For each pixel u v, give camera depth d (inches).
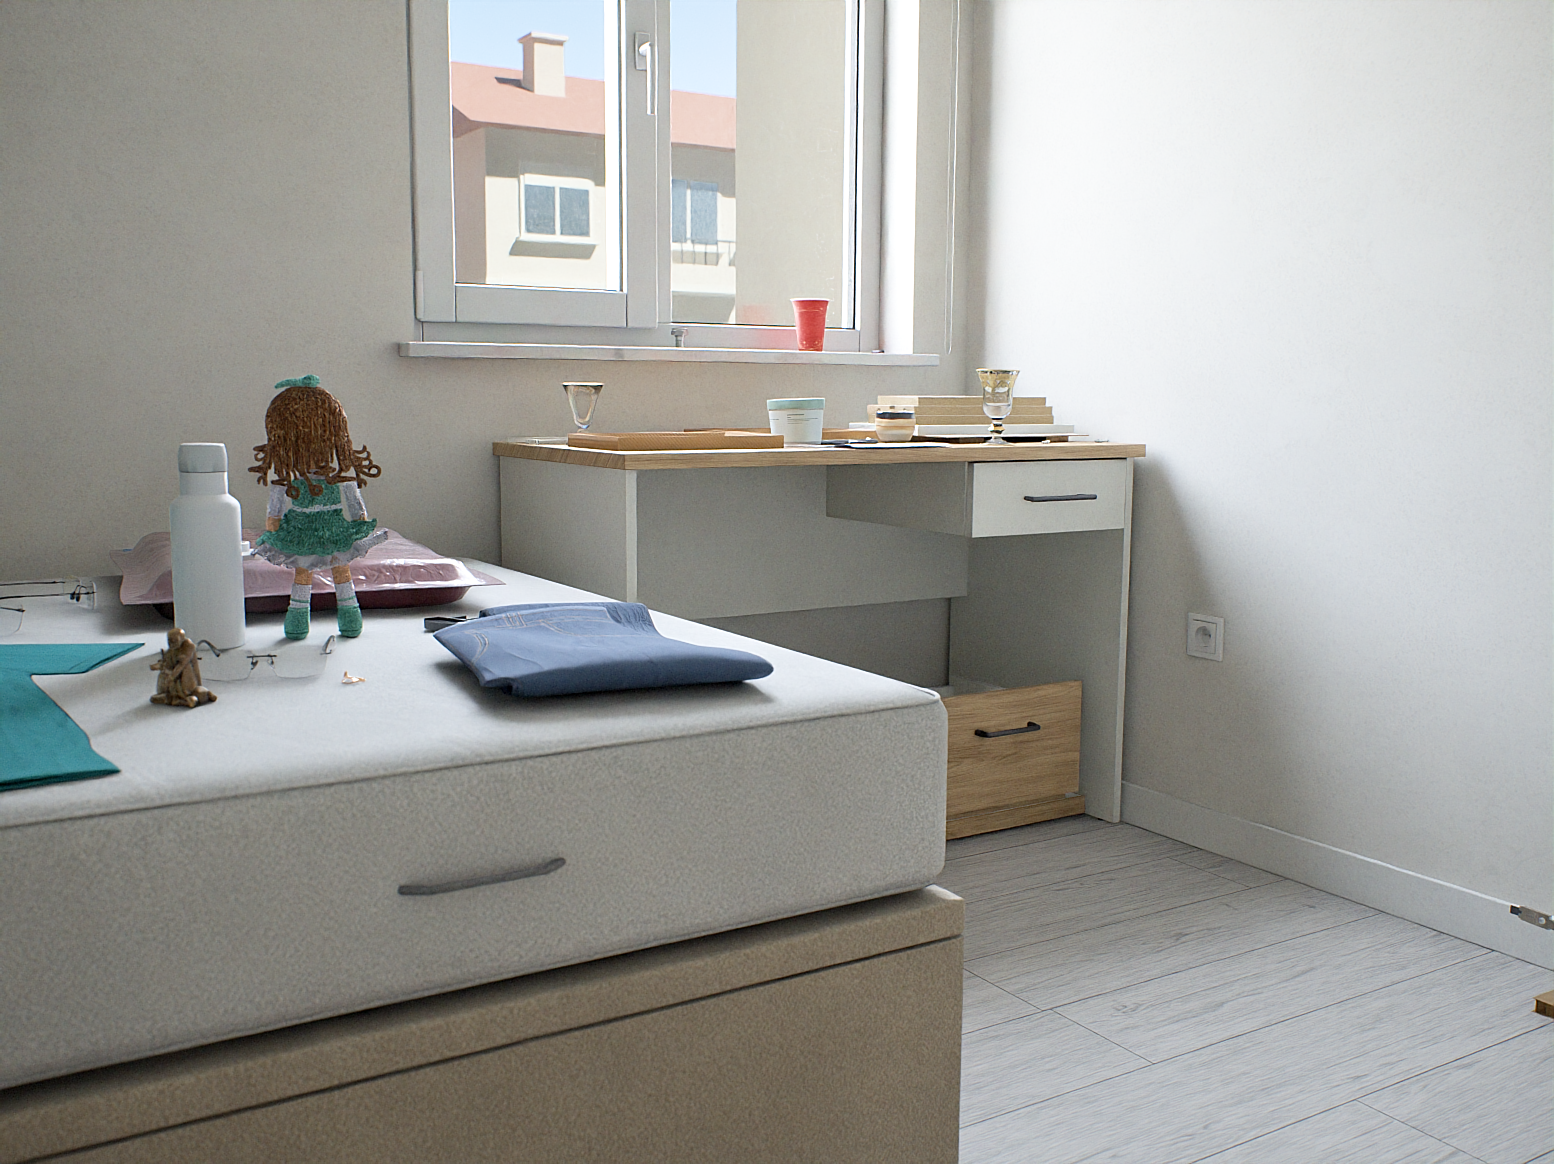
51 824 40.25
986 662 124.63
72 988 40.76
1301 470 98.02
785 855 53.17
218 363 94.61
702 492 111.19
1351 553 95.11
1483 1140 65.50
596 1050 49.47
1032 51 117.53
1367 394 93.33
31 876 39.86
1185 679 107.98
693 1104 51.83
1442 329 88.62
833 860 54.36
